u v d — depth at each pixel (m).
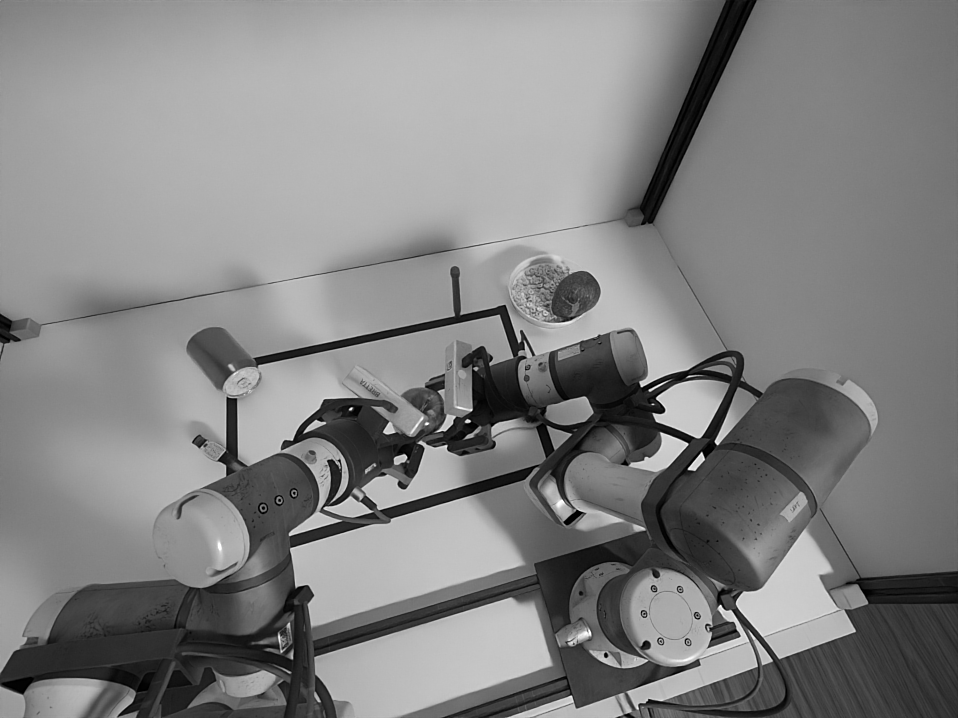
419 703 0.603
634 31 0.670
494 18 0.606
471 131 0.741
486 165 0.807
